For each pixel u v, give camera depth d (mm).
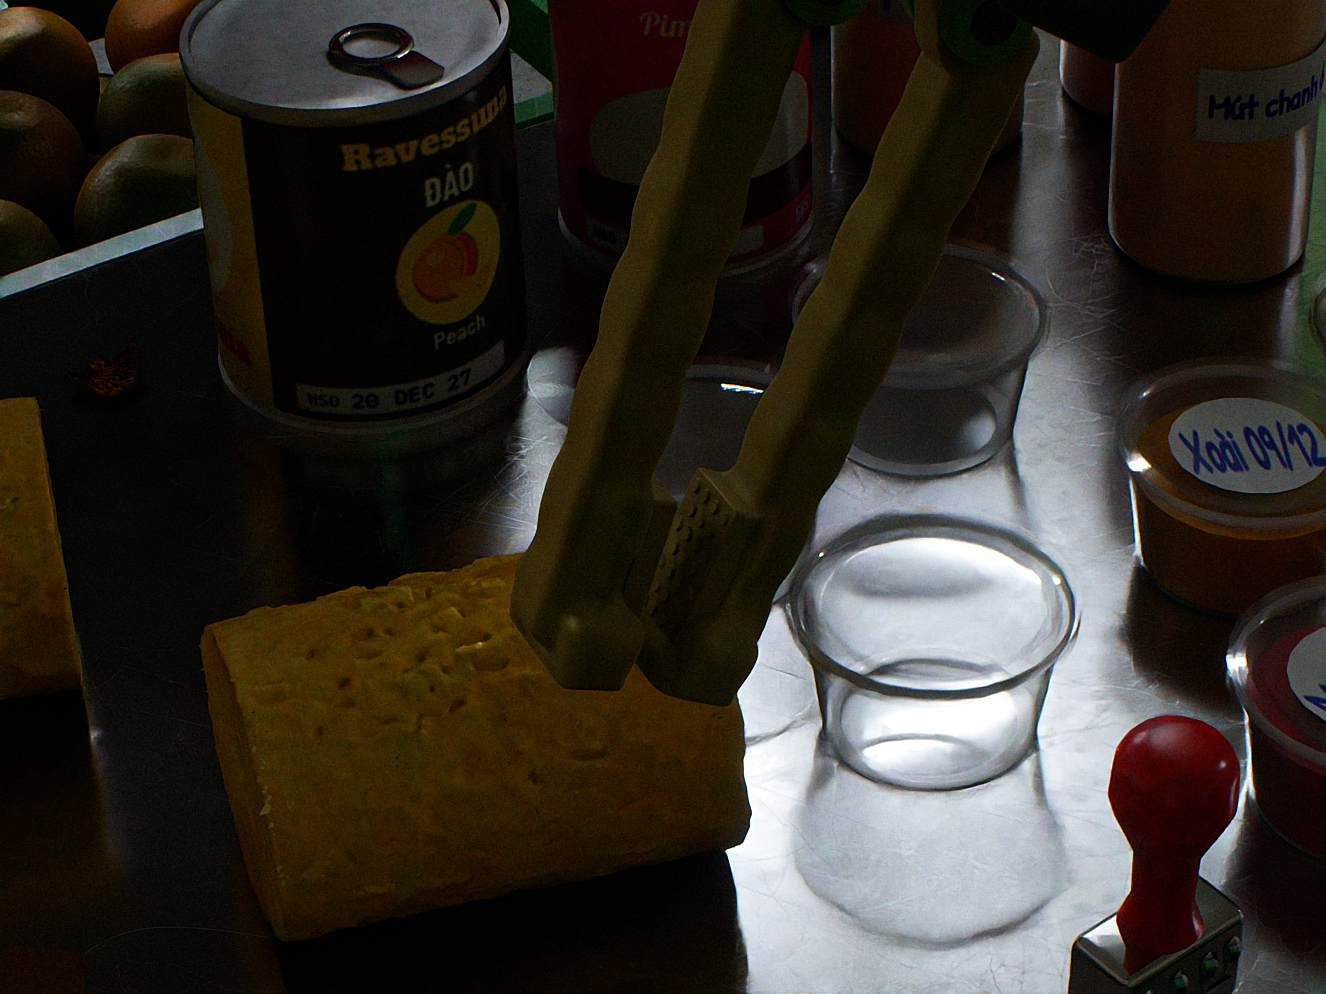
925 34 587
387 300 1005
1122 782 773
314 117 960
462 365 1030
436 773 830
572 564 623
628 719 833
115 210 1372
